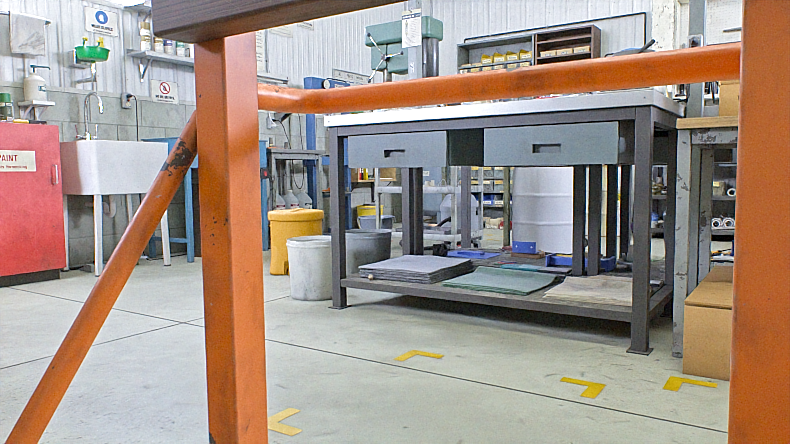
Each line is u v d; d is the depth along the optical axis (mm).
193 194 4638
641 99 2015
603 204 5694
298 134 6109
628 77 441
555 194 4260
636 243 2077
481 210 4461
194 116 544
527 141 2274
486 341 2263
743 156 302
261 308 553
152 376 1916
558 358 2050
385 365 1998
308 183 5879
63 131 4165
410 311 2768
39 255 3608
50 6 4071
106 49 4105
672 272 2587
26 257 3548
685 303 1866
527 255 3445
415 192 3396
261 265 551
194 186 4629
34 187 3571
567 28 6214
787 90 290
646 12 6061
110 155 3816
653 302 2260
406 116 2533
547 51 6398
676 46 5752
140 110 4644
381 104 568
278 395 1739
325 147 6462
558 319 2586
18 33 3823
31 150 3550
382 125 2631
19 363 2067
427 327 2479
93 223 4366
